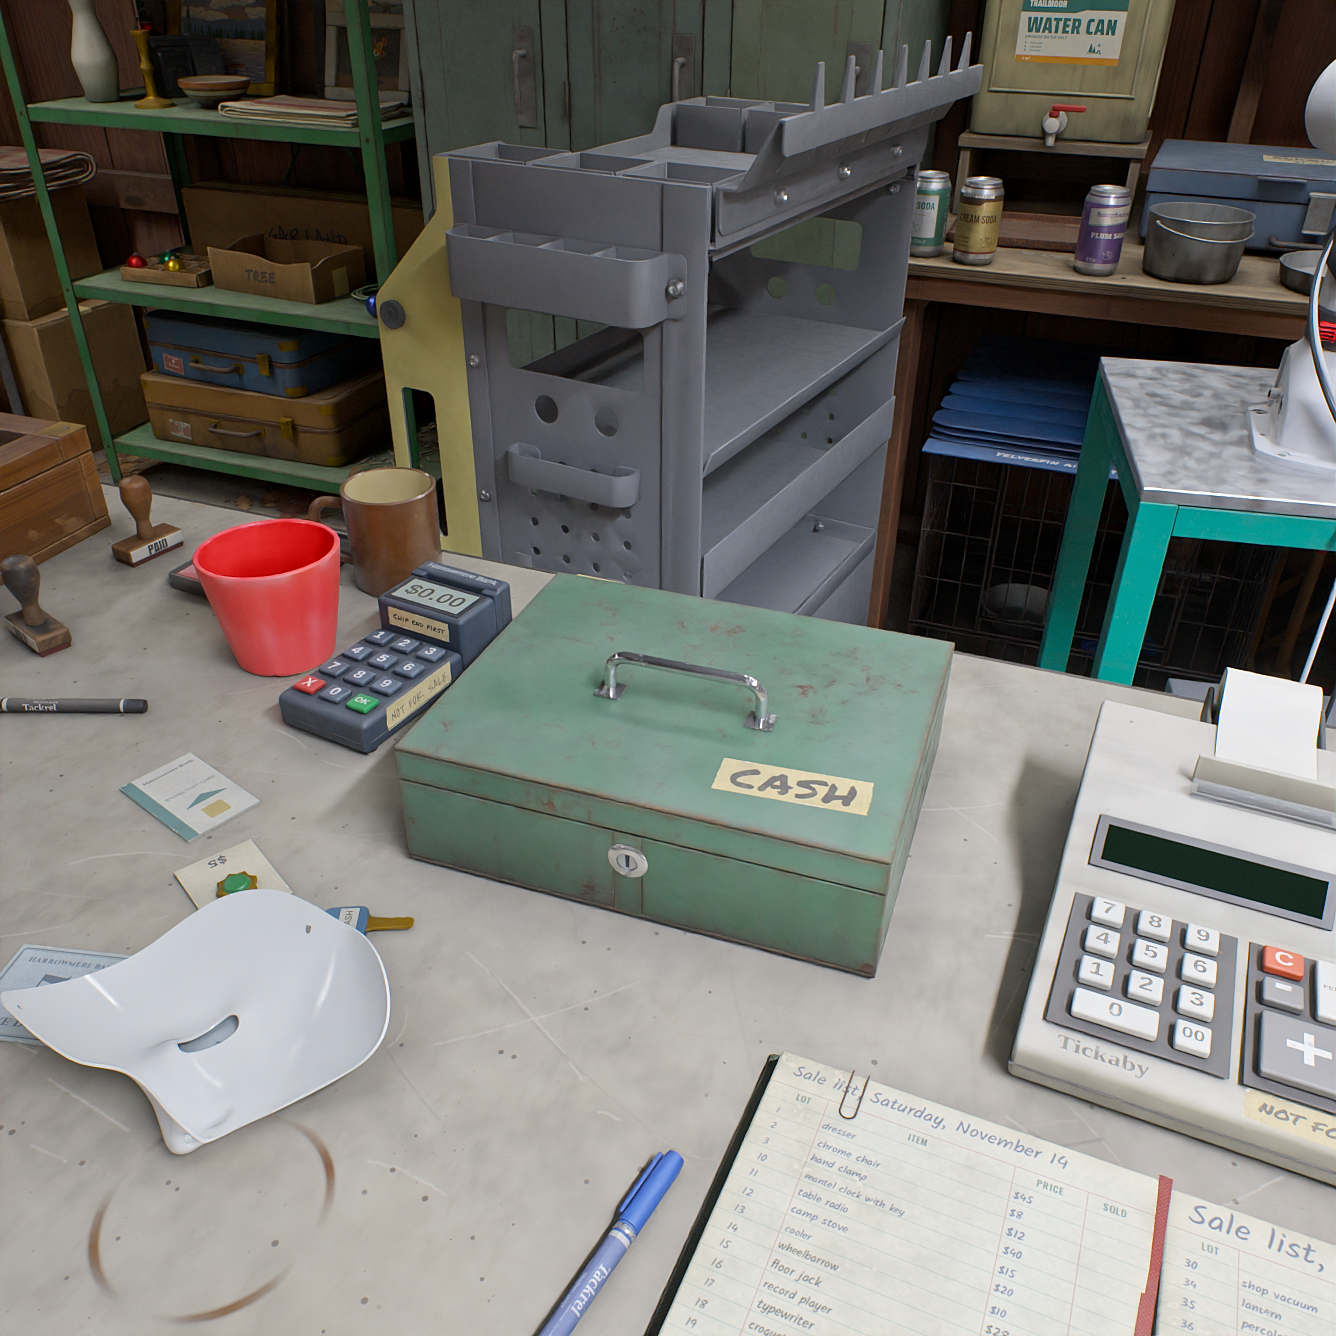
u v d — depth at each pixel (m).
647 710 0.735
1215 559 2.648
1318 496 1.198
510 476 1.421
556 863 0.705
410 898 0.721
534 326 2.361
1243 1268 0.515
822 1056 0.623
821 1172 0.549
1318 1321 0.495
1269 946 0.639
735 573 1.468
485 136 2.200
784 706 0.741
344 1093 0.600
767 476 1.863
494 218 1.296
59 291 3.083
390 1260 0.526
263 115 2.396
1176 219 1.721
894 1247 0.518
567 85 2.093
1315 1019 0.604
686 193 1.169
